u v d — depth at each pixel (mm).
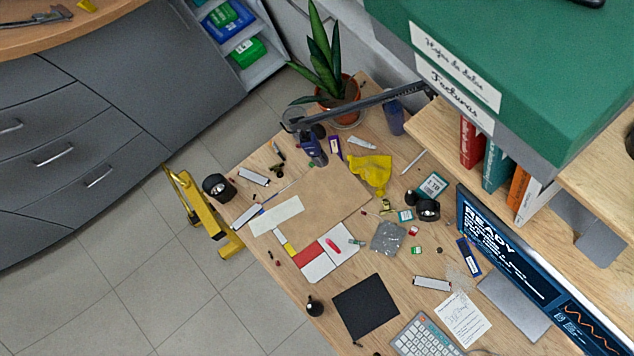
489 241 1114
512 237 962
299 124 1146
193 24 1849
